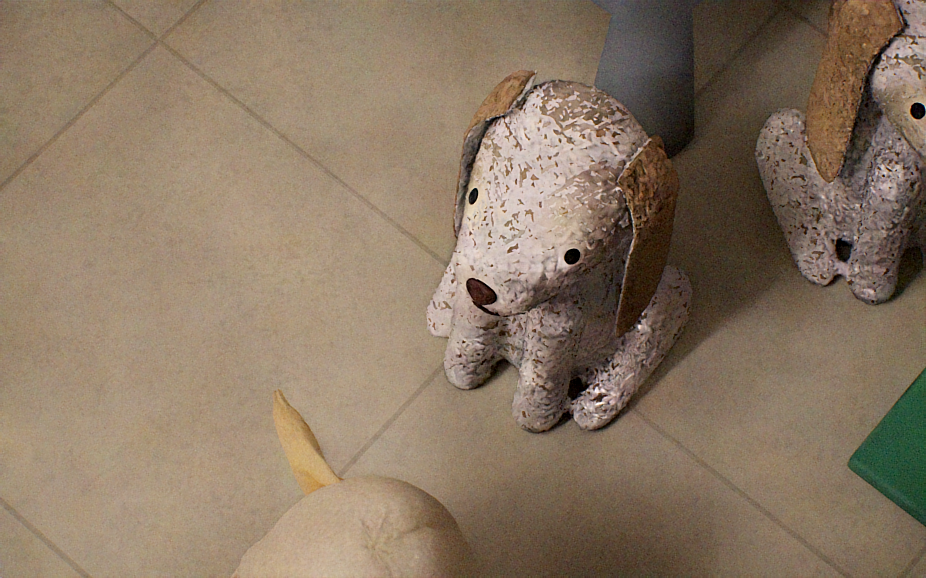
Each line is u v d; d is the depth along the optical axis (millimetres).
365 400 1451
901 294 1488
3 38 1566
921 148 1314
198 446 1436
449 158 1529
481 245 1259
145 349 1465
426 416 1446
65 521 1413
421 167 1525
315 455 1170
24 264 1490
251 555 1170
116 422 1442
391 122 1540
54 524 1412
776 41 1572
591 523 1416
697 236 1505
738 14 1581
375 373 1459
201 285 1485
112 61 1559
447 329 1457
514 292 1258
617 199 1253
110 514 1415
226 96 1548
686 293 1420
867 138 1394
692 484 1428
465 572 1128
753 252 1500
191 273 1489
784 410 1451
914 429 1427
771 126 1472
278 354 1464
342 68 1559
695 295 1486
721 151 1534
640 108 1477
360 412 1447
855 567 1406
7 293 1481
